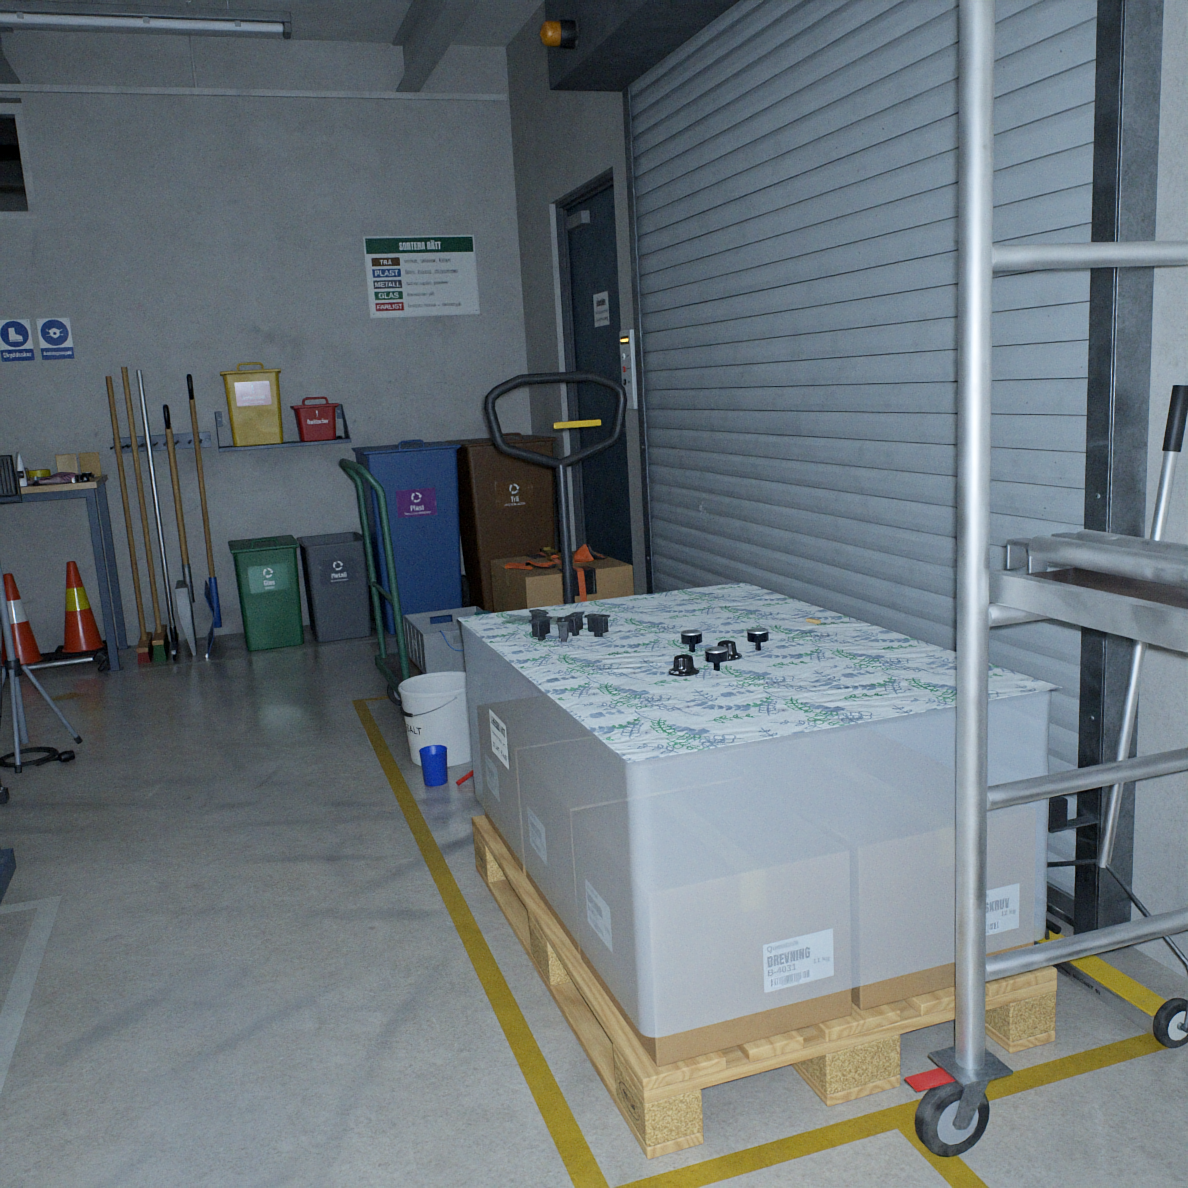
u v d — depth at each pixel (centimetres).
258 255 576.2
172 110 553.0
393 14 536.0
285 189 575.1
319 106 573.9
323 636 566.9
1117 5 199.5
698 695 198.5
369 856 302.2
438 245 603.3
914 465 278.1
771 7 318.5
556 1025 217.7
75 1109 200.4
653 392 438.3
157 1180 180.8
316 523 607.1
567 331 567.7
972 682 161.1
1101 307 211.1
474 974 238.4
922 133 260.3
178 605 550.4
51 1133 194.1
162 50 547.4
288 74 566.9
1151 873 226.7
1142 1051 198.9
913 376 274.4
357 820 328.2
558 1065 204.9
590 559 430.9
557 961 226.9
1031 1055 199.7
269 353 585.5
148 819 338.8
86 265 552.1
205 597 543.4
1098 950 177.3
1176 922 181.9
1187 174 199.6
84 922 273.2
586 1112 191.3
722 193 361.1
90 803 355.5
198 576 592.3
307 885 286.6
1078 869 234.7
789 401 334.6
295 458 598.2
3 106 538.8
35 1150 189.9
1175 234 203.5
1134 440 213.8
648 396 442.7
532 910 234.9
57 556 569.2
